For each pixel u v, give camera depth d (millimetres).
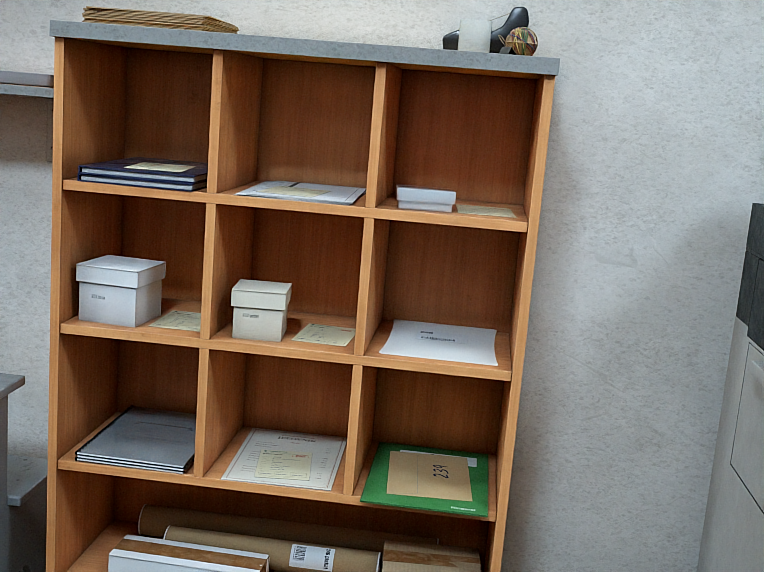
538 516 2138
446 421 2100
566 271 2036
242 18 2018
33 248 2159
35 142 2115
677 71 1940
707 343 2030
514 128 1974
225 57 1725
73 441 1953
